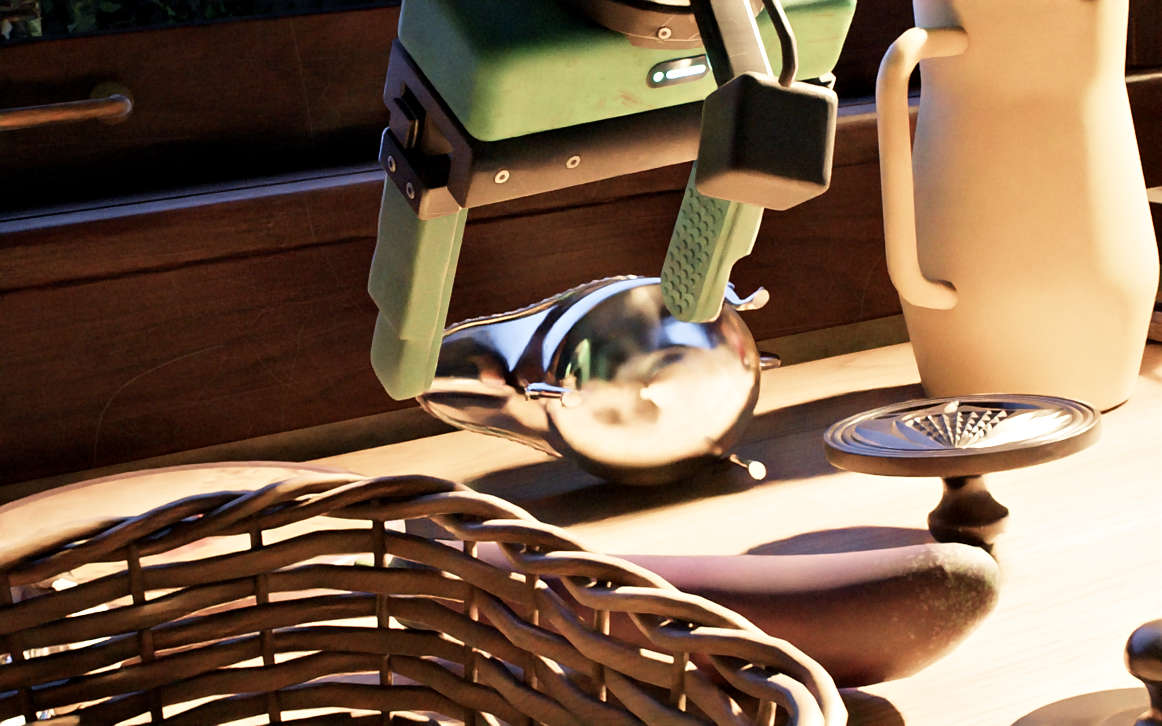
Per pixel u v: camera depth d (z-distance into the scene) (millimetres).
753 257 1060
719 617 414
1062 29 885
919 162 935
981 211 904
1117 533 769
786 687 375
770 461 897
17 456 904
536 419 843
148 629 515
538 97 482
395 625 730
